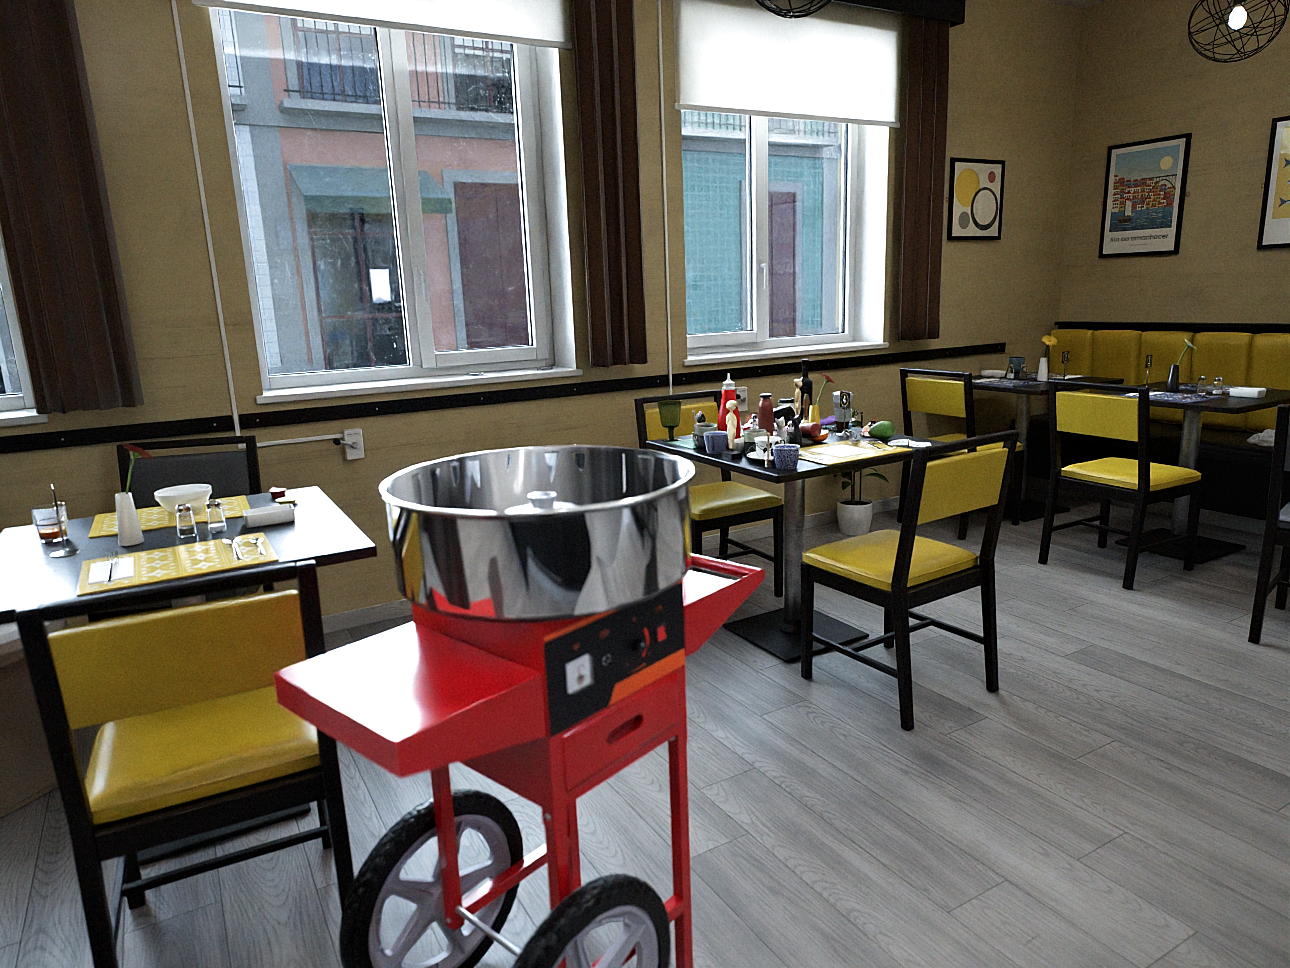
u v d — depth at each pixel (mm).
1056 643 3104
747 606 3572
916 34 4341
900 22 4373
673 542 1319
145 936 1828
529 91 3704
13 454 2845
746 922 1799
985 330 5150
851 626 3278
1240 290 4558
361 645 1372
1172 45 4677
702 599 1531
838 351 4567
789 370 4427
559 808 1310
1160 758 2350
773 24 3996
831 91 4231
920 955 1696
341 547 1995
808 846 2034
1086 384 3618
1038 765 2336
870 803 2193
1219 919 1764
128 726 1777
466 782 2355
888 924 1780
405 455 3504
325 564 1949
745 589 1634
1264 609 3023
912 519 2398
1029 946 1709
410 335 3651
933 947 1715
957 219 4850
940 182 4589
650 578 1283
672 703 1493
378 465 3456
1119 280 5107
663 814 2178
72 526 2285
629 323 3819
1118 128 4987
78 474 2946
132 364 2879
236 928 1840
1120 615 3336
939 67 4467
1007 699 2706
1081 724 2541
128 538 2070
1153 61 4772
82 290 2758
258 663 1531
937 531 4535
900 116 4520
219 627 1478
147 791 1562
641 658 1415
